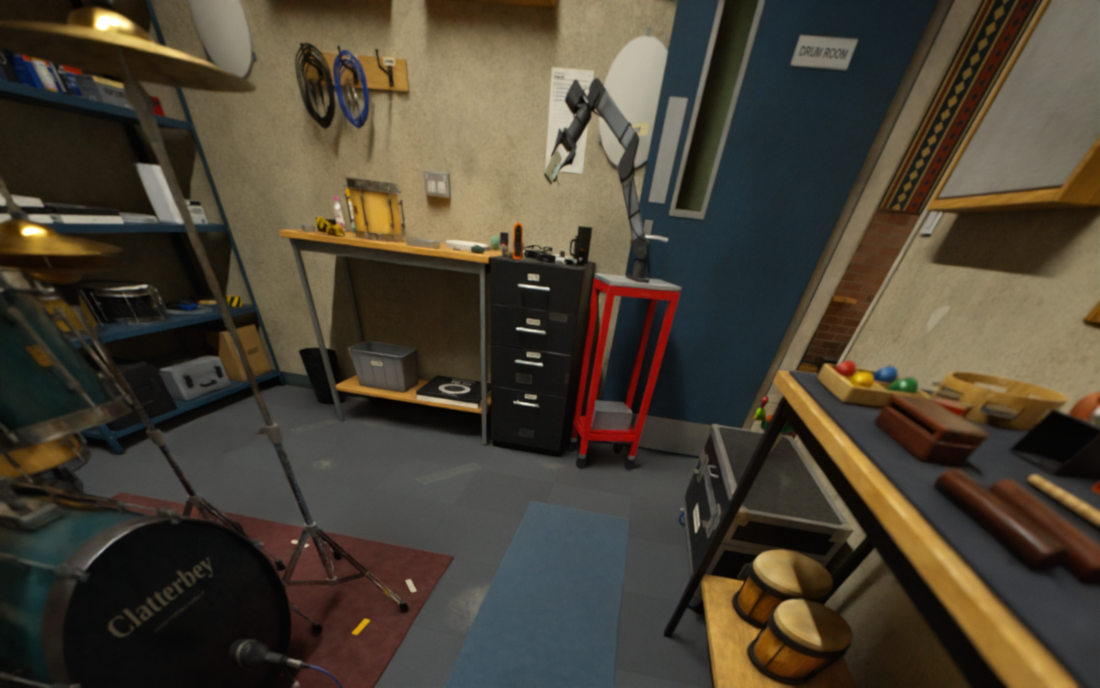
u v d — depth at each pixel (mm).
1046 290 856
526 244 2294
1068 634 318
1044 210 900
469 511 2084
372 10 1824
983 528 434
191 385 2511
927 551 414
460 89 1937
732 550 1373
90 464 2100
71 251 904
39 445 1006
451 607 1576
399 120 2049
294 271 2622
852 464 570
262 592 1130
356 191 1952
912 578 467
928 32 1544
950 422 550
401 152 2130
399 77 1938
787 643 947
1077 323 782
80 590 714
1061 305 819
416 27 1833
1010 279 946
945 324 1113
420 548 1827
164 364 2470
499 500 2188
